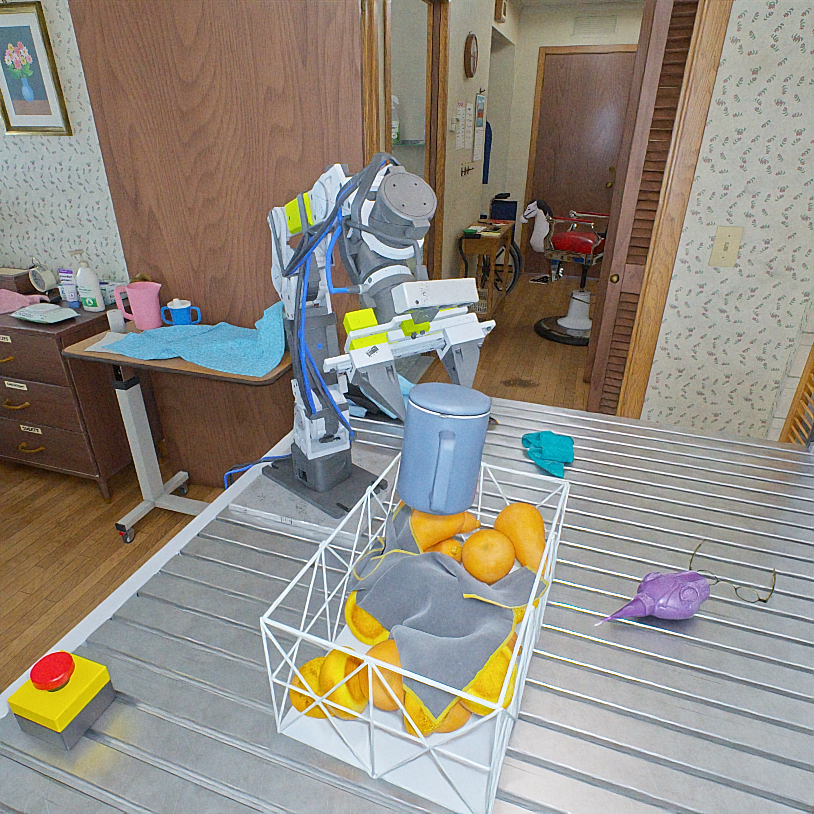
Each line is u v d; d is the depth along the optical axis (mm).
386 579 681
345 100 1706
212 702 648
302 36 1648
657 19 1655
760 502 999
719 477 1069
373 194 658
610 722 630
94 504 2400
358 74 1668
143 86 1785
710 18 1418
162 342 1877
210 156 1848
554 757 595
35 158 2236
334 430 934
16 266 2518
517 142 5589
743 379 1784
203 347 1800
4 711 640
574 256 4031
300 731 612
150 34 1714
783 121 1474
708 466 1103
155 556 869
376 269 624
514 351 4039
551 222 4039
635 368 1859
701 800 558
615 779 576
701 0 1447
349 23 1614
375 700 579
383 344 590
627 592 805
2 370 2147
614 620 765
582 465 1103
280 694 658
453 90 3382
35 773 577
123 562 2088
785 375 1717
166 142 1852
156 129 1839
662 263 1697
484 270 4962
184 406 2323
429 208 564
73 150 2167
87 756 592
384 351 587
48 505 2392
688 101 1507
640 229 1921
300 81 1703
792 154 1498
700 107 1503
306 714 618
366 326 589
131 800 555
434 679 531
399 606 666
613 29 4966
